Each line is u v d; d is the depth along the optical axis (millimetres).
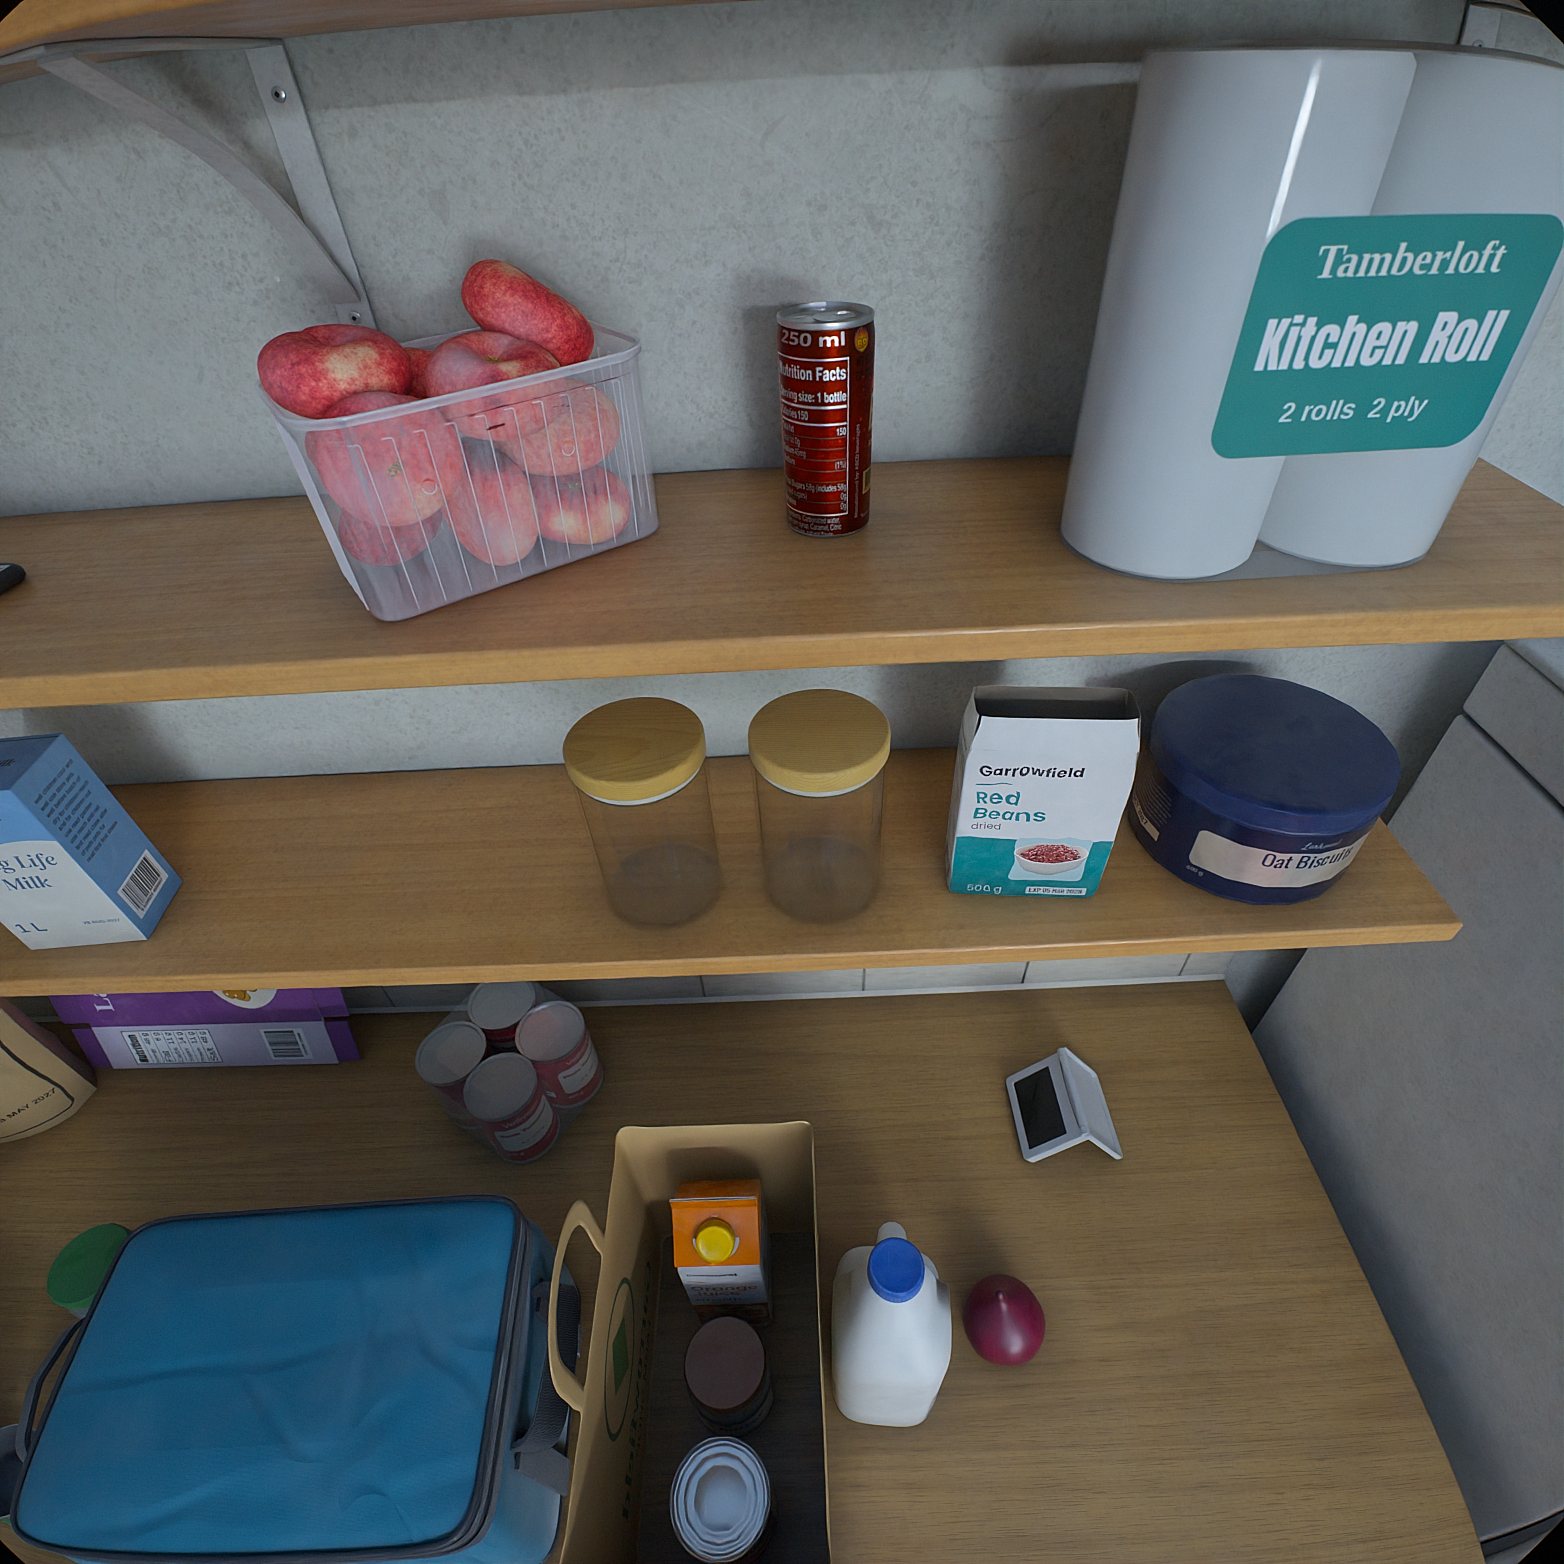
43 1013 1049
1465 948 688
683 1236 638
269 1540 488
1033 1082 901
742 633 421
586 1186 870
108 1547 485
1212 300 352
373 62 434
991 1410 706
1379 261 337
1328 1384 705
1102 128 459
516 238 492
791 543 496
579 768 533
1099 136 461
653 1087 952
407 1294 585
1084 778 545
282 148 456
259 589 487
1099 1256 794
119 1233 731
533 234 491
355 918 647
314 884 676
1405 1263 770
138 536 557
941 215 487
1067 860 600
